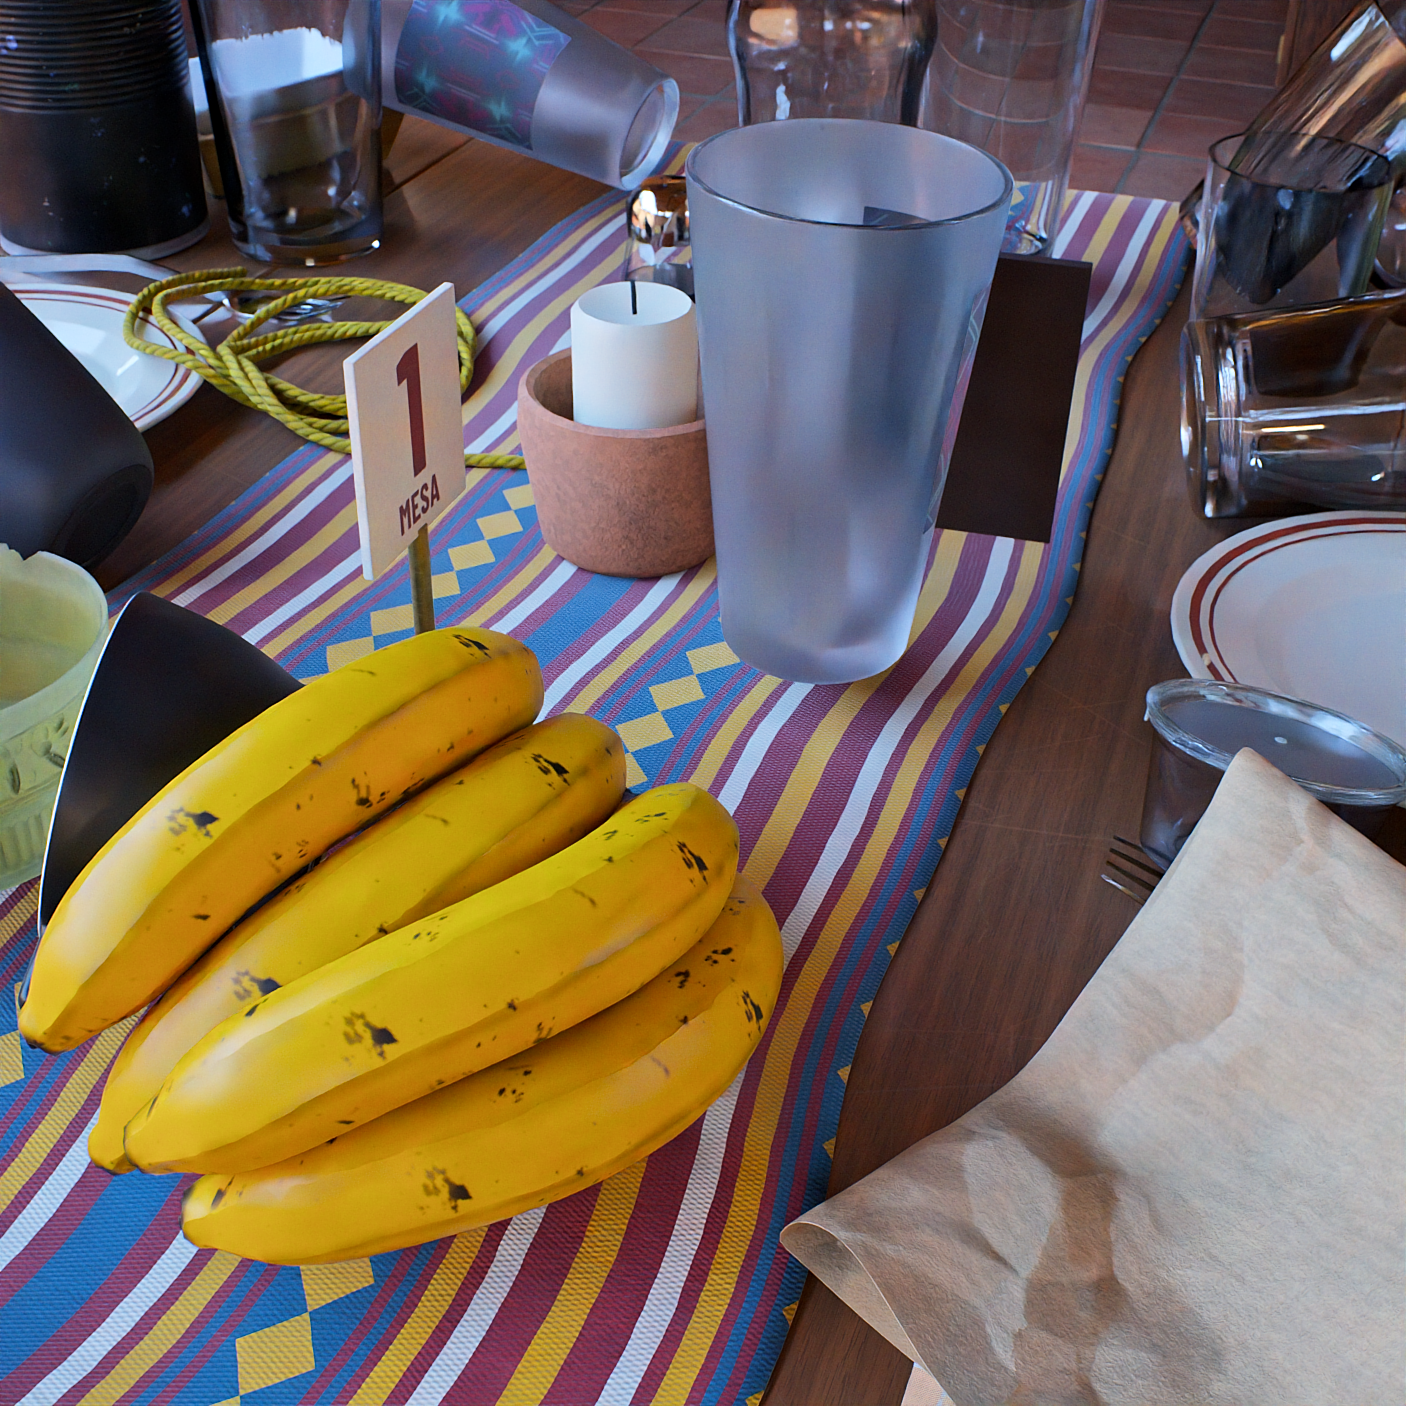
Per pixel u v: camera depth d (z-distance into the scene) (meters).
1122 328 0.849
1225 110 3.744
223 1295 0.399
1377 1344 0.378
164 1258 0.406
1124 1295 0.402
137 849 0.381
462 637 0.436
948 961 0.495
